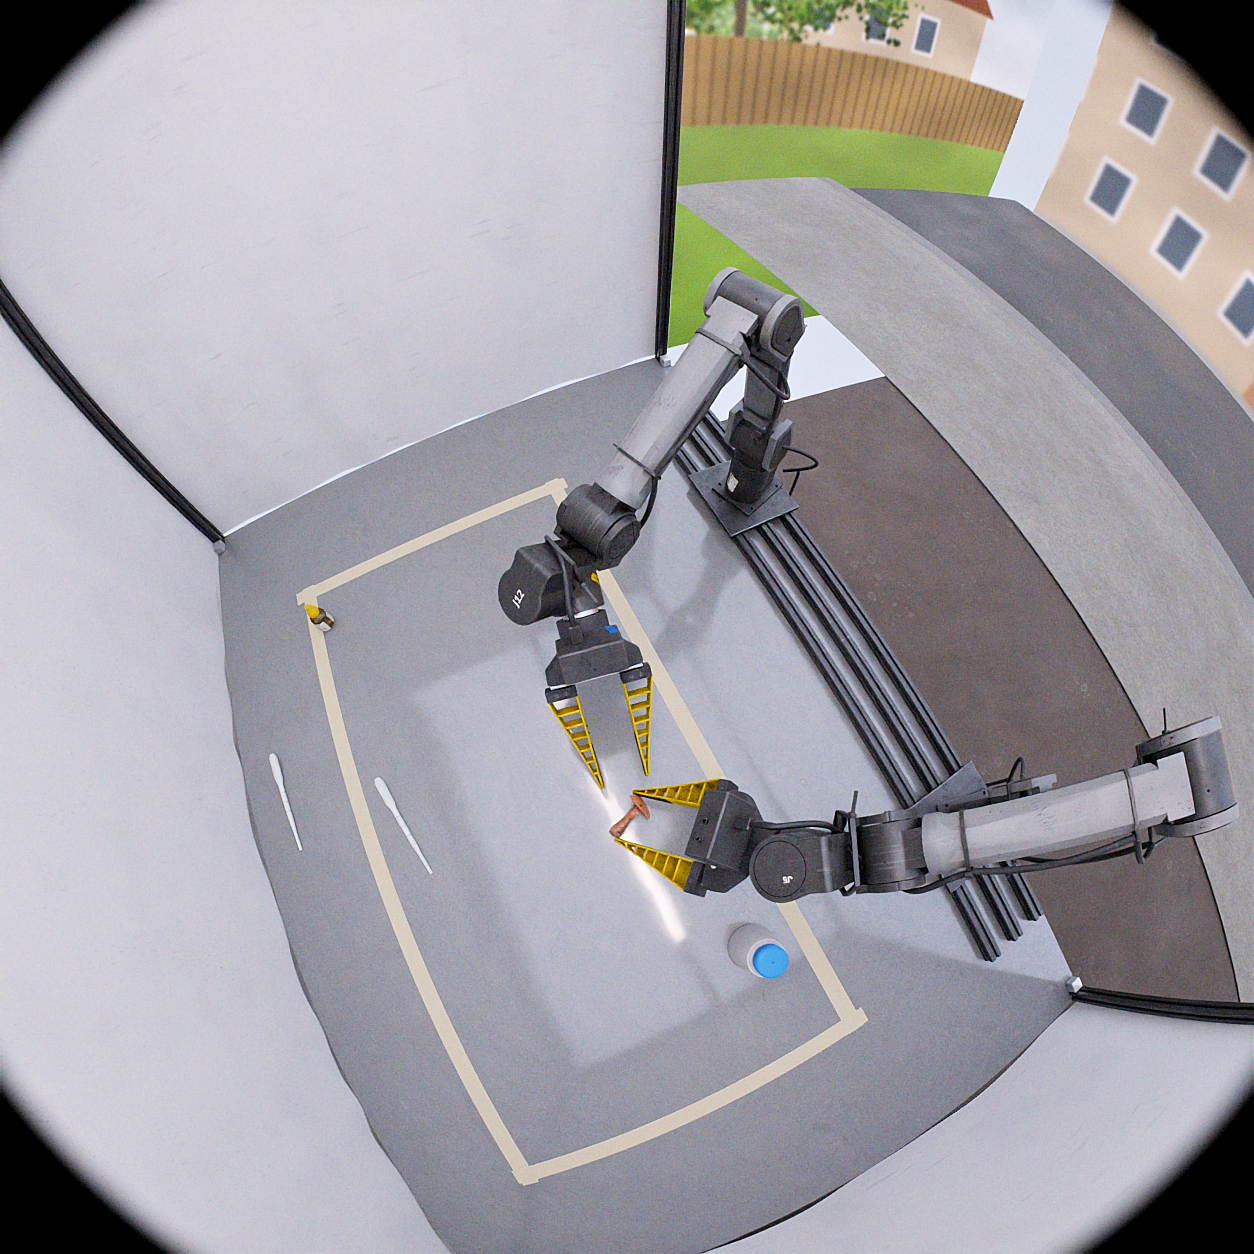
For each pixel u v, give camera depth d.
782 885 0.394
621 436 0.946
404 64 0.396
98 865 0.334
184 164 0.357
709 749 0.706
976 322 2.490
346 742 0.706
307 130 0.413
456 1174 0.445
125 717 0.471
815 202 3.116
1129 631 1.639
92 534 0.495
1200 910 1.133
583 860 0.644
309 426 0.801
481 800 0.676
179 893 0.430
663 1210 0.427
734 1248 0.382
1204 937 1.079
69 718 0.373
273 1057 0.411
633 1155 0.469
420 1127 0.475
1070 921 1.213
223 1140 0.262
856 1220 0.349
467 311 0.768
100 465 0.536
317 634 0.779
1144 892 1.212
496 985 0.572
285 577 0.826
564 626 0.570
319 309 0.637
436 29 0.370
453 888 0.625
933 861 0.368
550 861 0.643
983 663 1.608
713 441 0.941
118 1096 0.194
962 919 0.590
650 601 0.802
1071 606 1.701
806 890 0.380
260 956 0.507
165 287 0.468
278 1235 0.213
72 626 0.418
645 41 0.477
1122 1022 0.391
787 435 0.697
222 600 0.808
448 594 0.809
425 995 0.561
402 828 0.649
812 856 0.387
